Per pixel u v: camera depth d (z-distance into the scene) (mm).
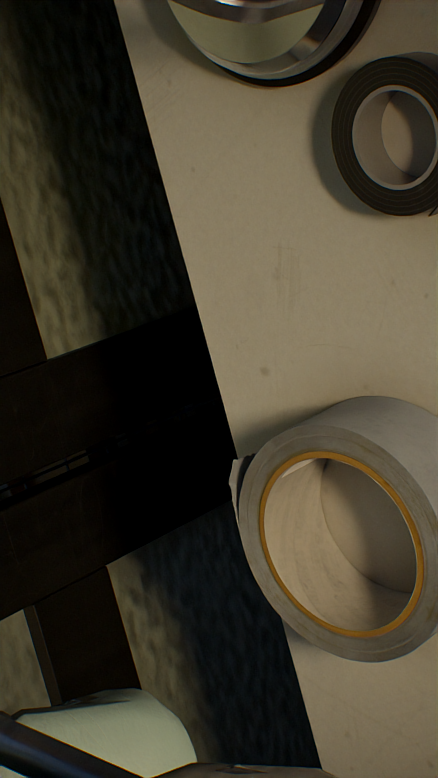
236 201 682
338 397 677
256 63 625
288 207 664
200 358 1070
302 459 640
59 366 967
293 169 657
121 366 1010
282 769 53
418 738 704
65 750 65
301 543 685
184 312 1064
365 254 645
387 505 676
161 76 690
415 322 639
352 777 738
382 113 619
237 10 545
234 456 1086
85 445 977
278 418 703
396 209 606
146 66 694
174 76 685
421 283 631
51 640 939
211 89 674
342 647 658
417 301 635
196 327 1070
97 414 988
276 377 697
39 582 936
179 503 1038
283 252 673
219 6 544
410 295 636
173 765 131
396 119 617
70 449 967
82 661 957
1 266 941
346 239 649
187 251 710
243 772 52
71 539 959
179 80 684
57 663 941
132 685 988
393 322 646
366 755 728
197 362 1067
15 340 943
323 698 735
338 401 677
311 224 659
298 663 740
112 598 982
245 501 669
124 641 986
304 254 666
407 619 630
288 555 677
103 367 997
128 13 692
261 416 709
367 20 605
